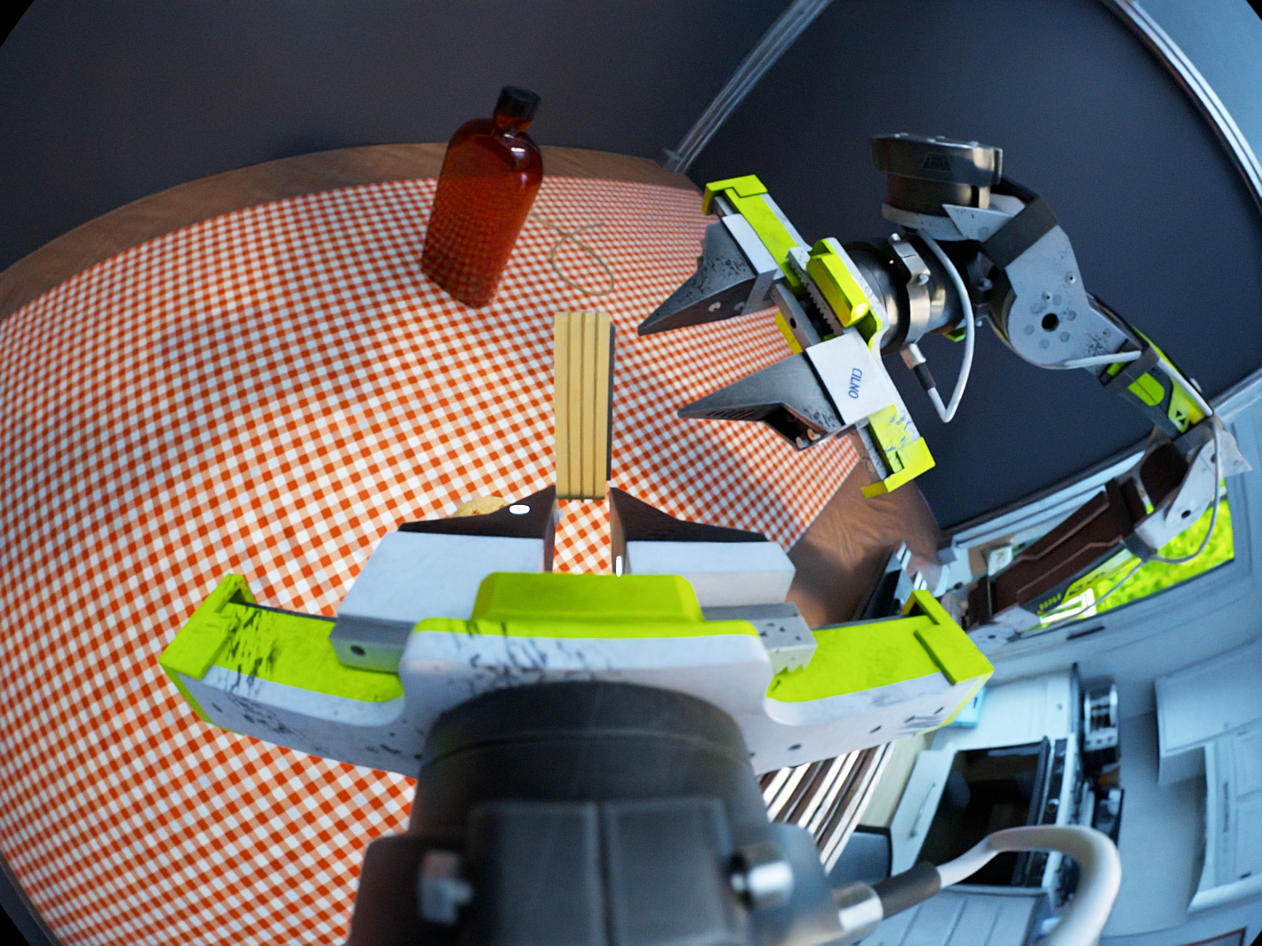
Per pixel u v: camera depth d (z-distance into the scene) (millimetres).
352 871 165
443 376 352
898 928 938
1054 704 1369
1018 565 350
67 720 80
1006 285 171
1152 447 197
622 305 514
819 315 189
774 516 500
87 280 160
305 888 141
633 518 117
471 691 52
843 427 174
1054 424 541
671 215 697
